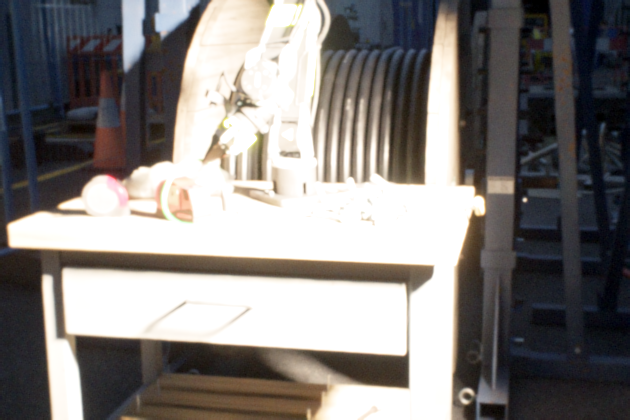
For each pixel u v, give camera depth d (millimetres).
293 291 1674
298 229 1680
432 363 1662
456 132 2527
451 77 2292
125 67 2812
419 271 1627
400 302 1635
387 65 2615
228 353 2710
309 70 1936
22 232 1735
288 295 1678
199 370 2909
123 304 1754
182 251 1673
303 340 1689
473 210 3651
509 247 2621
